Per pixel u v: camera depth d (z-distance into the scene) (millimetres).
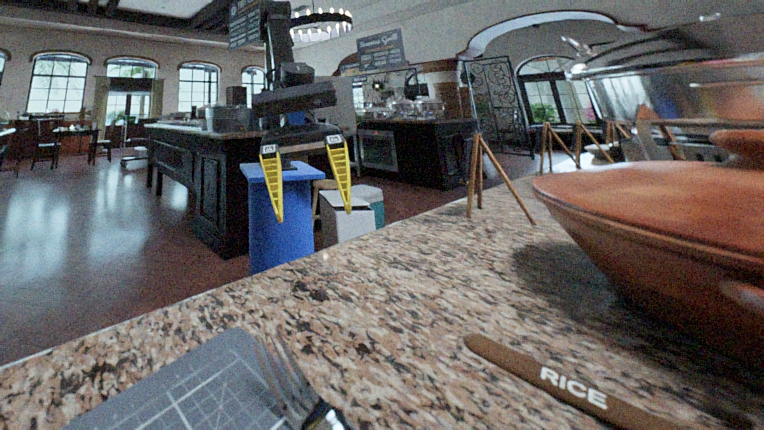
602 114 610
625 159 799
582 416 167
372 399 179
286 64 530
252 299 276
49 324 1548
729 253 181
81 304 1706
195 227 2670
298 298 276
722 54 429
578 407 170
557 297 271
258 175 650
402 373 196
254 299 276
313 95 417
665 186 242
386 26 8742
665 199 229
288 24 779
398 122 4474
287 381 189
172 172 3452
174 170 3384
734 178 231
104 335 234
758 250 174
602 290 280
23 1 7229
